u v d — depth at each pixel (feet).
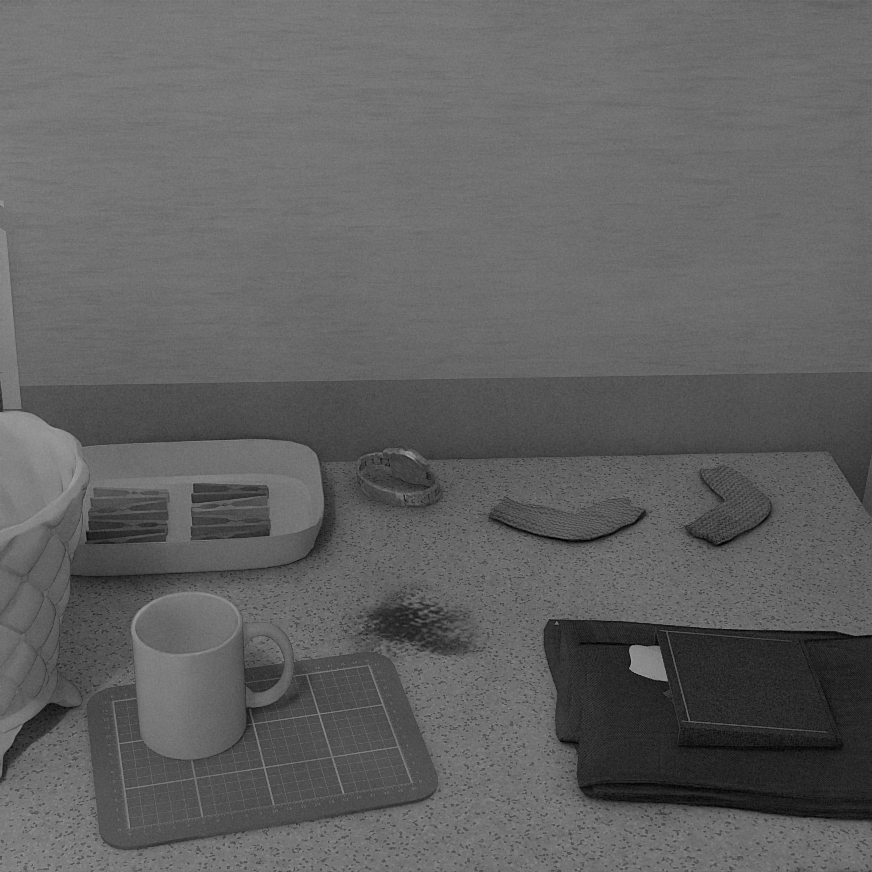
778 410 5.061
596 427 5.029
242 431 4.917
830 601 4.319
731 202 4.687
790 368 4.989
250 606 4.221
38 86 4.325
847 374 5.018
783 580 4.405
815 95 4.546
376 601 4.258
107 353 4.742
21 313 4.652
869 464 5.197
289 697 3.861
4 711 3.547
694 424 5.057
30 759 3.649
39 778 3.592
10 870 3.334
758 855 3.436
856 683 3.876
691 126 4.558
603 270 4.759
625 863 3.403
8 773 3.604
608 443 5.063
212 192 4.522
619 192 4.638
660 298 4.823
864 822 3.539
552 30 4.380
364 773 3.621
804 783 3.594
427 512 4.676
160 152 4.449
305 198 4.557
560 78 4.451
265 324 4.743
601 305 4.817
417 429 4.971
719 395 5.012
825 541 4.594
